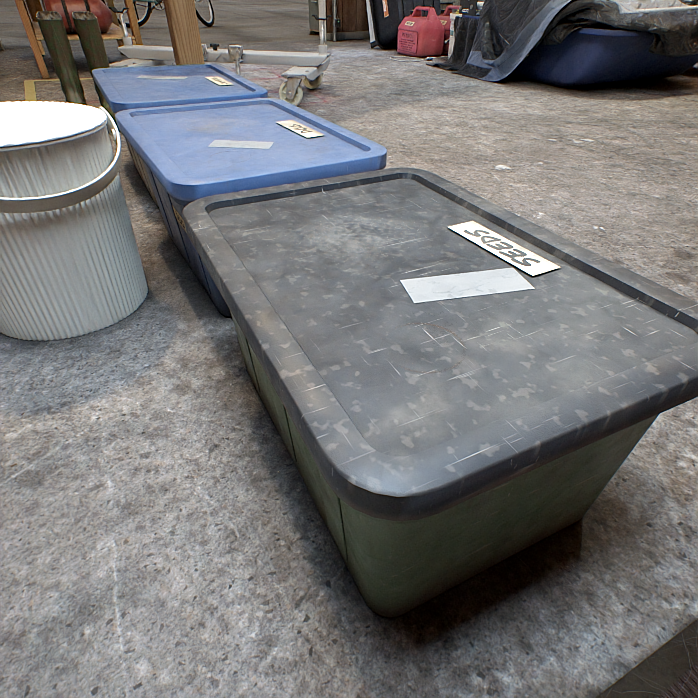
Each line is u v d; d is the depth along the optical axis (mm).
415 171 799
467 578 536
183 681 468
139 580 544
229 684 466
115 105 1202
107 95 1252
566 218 1363
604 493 638
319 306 485
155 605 523
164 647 491
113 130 876
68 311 875
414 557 424
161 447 695
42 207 759
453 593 533
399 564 422
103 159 831
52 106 898
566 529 596
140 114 1126
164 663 480
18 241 779
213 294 947
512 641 496
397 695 459
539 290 511
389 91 2850
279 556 565
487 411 368
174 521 601
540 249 589
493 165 1747
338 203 707
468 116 2350
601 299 497
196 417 742
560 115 2353
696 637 499
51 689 465
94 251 852
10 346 882
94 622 510
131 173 1649
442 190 736
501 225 640
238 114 1149
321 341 438
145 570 553
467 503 403
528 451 329
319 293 505
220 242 582
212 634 500
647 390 376
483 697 459
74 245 824
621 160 1782
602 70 2660
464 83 3052
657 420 743
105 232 860
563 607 523
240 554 567
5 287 824
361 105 2546
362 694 460
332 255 574
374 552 416
